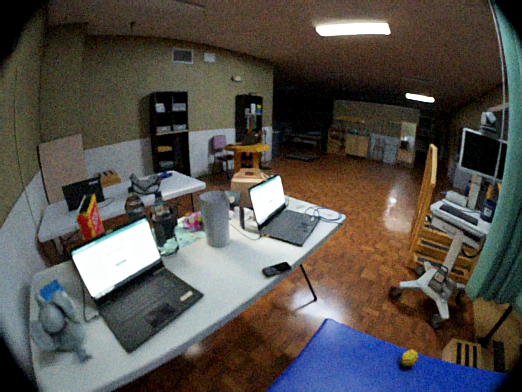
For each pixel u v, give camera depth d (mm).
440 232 1937
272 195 1277
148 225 767
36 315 389
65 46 1417
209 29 2966
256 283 797
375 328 1261
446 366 509
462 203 1152
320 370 655
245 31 3184
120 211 1359
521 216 511
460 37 1554
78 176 1939
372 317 1363
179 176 2145
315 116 15741
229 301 701
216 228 970
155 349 473
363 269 1922
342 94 11458
